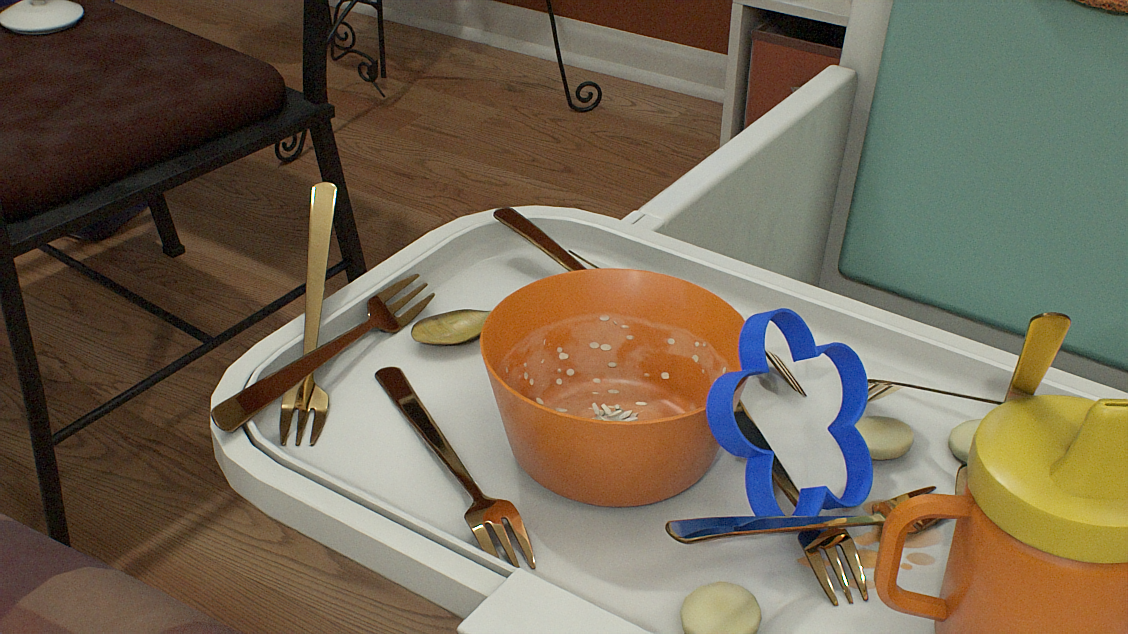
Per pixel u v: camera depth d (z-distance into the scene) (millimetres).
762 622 532
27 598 496
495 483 596
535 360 629
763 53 2206
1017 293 976
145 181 1496
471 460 609
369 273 707
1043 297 966
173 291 2094
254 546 1637
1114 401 441
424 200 2345
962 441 614
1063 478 454
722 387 543
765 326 557
